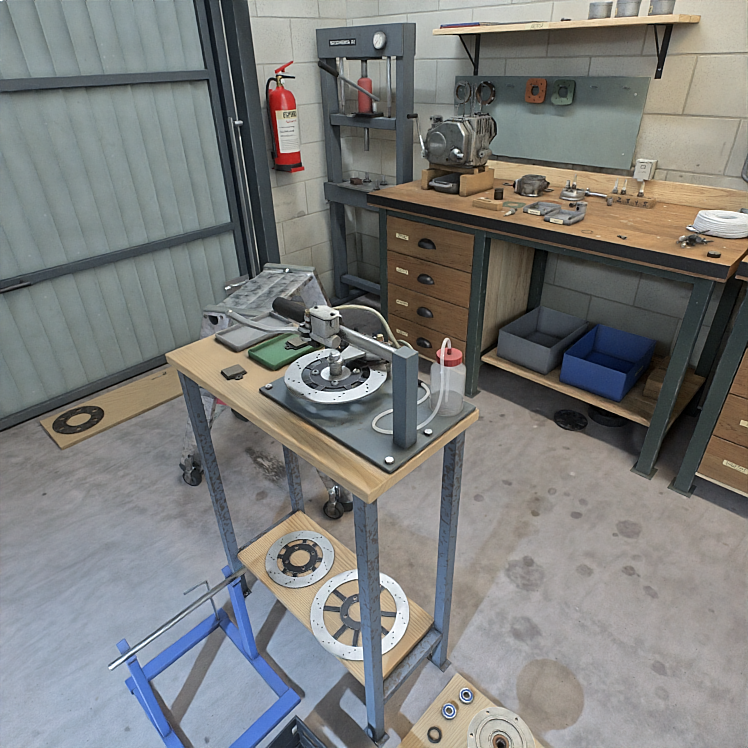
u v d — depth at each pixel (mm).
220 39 2447
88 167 2288
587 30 2101
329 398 942
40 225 2233
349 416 956
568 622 1519
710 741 1251
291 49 2724
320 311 849
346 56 2624
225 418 2421
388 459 844
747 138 1883
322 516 1892
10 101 2012
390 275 2582
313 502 1953
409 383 808
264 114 2742
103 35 2159
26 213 2179
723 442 1769
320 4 2753
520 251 2473
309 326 880
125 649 1122
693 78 1923
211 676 1414
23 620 1571
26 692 1391
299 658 1450
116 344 2653
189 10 2360
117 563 1740
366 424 934
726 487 1823
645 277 2322
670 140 2051
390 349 814
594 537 1779
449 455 1031
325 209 3265
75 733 1303
